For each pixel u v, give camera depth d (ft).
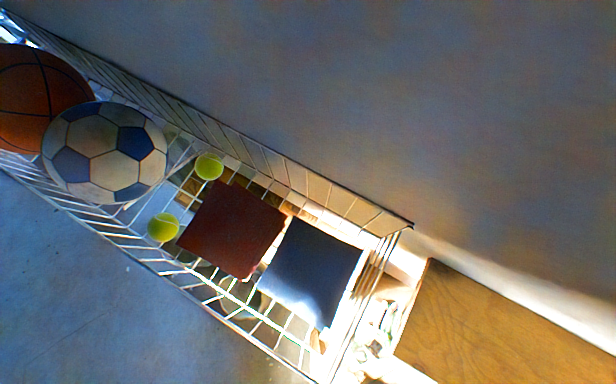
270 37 0.724
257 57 0.836
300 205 2.598
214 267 6.351
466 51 0.483
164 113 2.208
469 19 0.436
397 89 0.648
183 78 1.314
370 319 3.371
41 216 6.848
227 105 1.320
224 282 5.151
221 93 1.230
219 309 6.064
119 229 6.692
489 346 1.575
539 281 1.199
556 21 0.380
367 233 2.144
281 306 6.051
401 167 0.961
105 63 1.746
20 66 1.693
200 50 0.985
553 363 1.541
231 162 2.532
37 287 6.312
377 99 0.716
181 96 1.578
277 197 2.732
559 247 0.877
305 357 5.729
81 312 6.118
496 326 1.606
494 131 0.606
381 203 1.386
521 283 1.335
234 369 5.693
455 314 1.632
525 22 0.400
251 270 1.816
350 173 1.255
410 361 1.562
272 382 5.603
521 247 1.012
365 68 0.644
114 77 2.031
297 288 1.550
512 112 0.541
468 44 0.471
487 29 0.435
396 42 0.540
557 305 1.339
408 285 3.510
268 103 1.070
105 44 1.480
